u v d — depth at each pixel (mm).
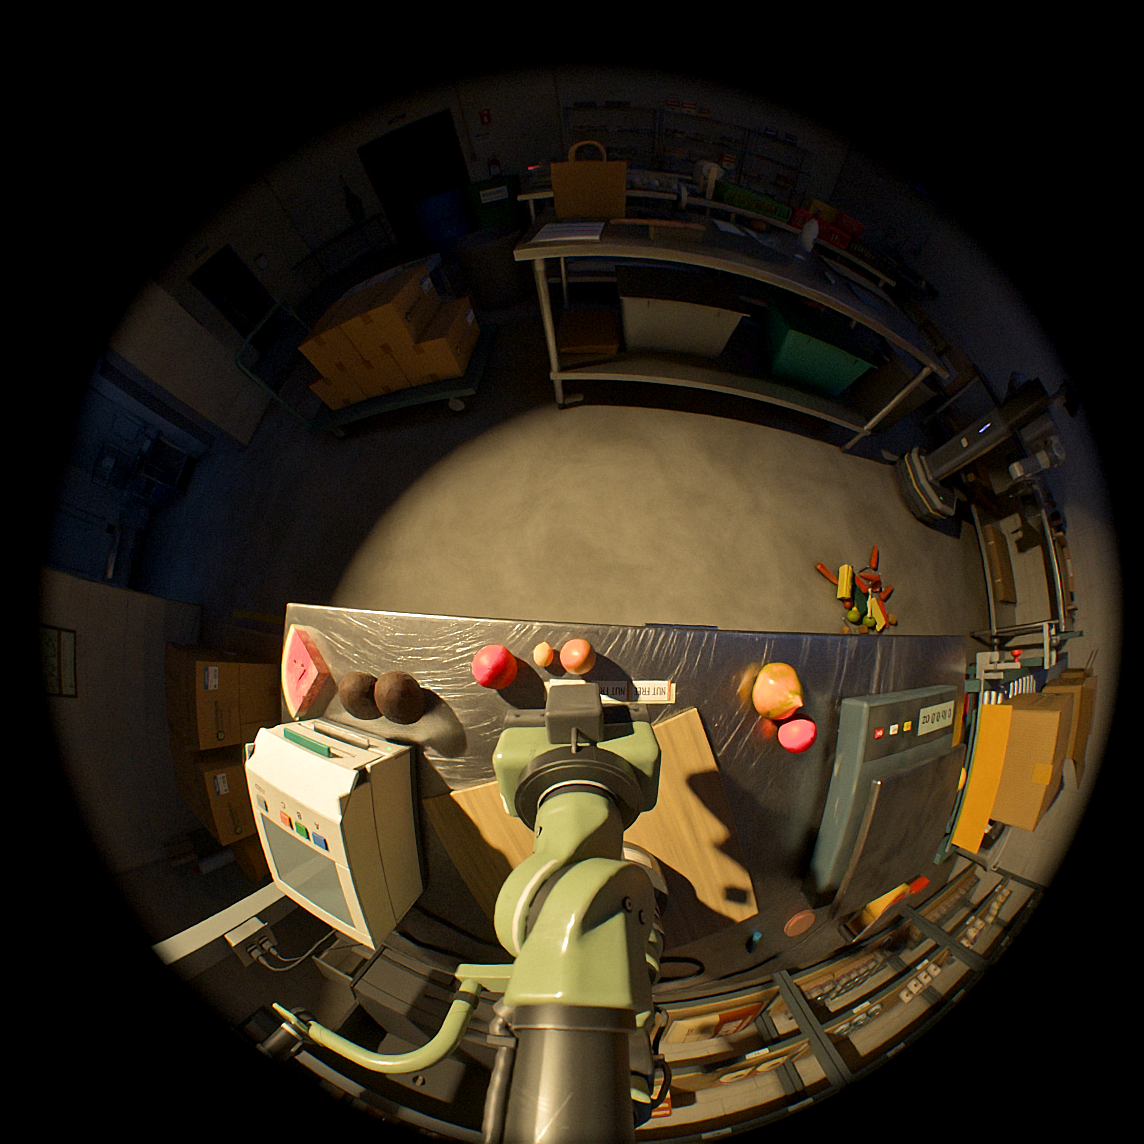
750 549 1209
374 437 1427
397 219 2490
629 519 1254
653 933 203
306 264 1756
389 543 1306
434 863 354
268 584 1340
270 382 1792
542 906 72
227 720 756
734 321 836
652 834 342
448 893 344
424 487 1339
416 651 405
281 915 239
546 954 53
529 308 1542
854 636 372
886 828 222
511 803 155
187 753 568
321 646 416
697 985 280
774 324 880
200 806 523
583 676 389
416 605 1251
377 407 1201
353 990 299
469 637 404
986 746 263
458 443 1367
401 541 1303
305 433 1516
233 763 749
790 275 474
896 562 1153
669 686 379
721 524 1231
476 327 1173
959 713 320
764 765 355
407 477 1357
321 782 235
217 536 1481
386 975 424
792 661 374
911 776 230
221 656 858
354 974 666
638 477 1282
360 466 1400
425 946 317
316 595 1297
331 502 1379
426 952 317
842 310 480
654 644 390
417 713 358
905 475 1103
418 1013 319
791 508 1227
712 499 1250
